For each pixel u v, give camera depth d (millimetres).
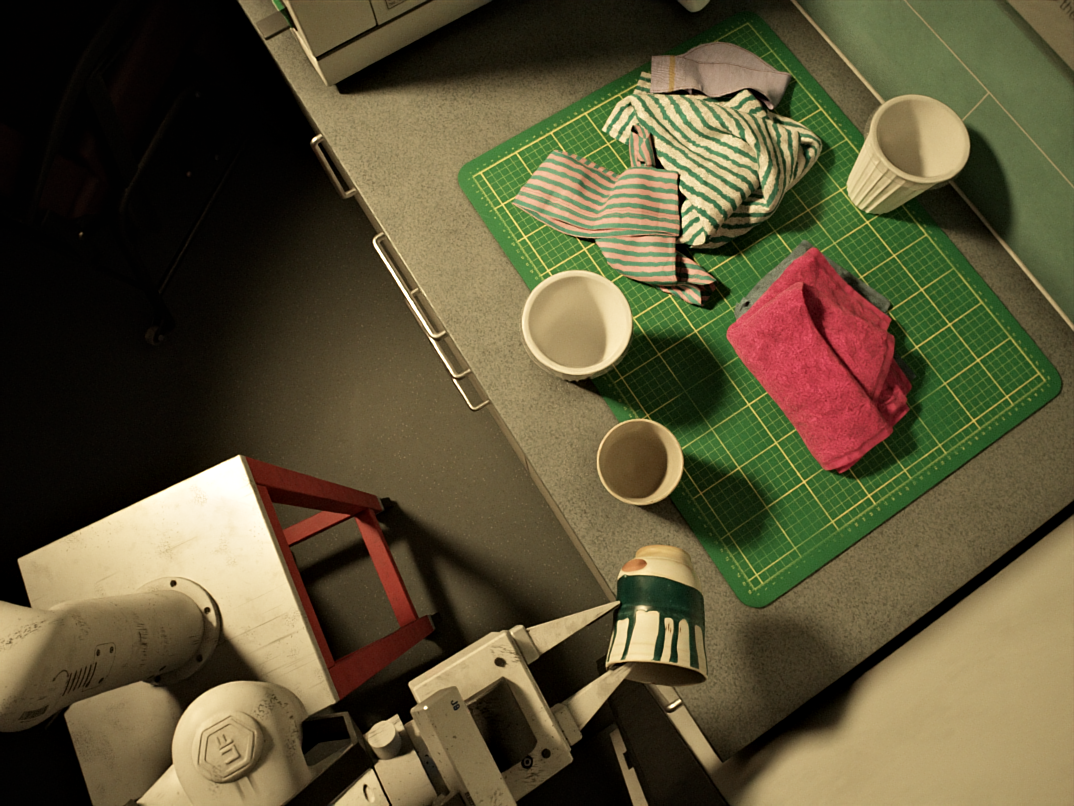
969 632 631
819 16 836
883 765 520
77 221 1376
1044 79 630
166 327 1704
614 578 696
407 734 461
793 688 670
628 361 746
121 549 826
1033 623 574
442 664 503
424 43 847
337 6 721
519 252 777
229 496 841
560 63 839
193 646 775
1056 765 406
